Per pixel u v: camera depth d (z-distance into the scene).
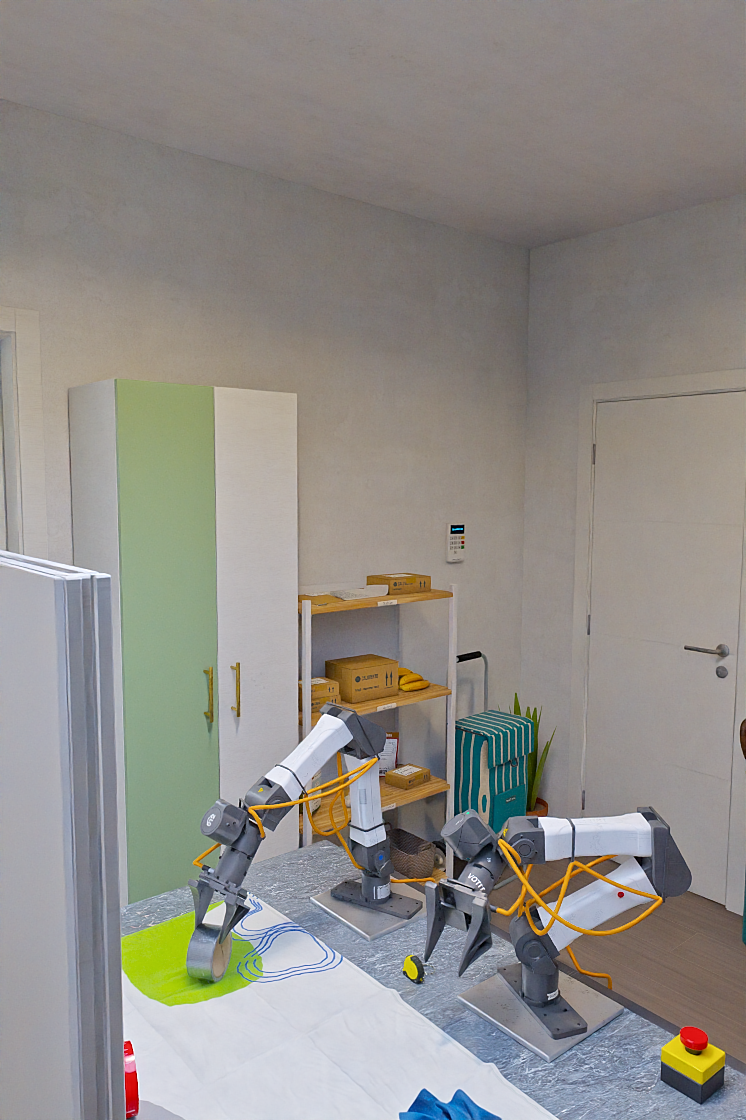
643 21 1.944
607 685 3.679
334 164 2.828
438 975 1.561
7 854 0.614
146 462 2.333
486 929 1.348
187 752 2.490
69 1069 0.532
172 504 2.395
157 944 1.660
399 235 3.335
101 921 0.541
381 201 3.200
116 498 2.305
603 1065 1.321
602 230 3.556
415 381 3.453
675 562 3.396
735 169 2.861
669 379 3.352
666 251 3.341
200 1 1.870
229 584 2.538
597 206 3.249
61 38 2.028
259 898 1.846
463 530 3.677
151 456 2.342
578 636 3.765
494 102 2.362
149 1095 1.252
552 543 3.857
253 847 1.563
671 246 3.323
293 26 1.971
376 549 3.388
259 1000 1.482
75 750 0.516
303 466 3.121
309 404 3.116
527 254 3.841
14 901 0.607
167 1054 1.338
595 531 3.677
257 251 2.921
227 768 2.585
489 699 3.916
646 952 3.005
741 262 3.116
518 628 4.012
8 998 0.636
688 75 2.201
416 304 3.423
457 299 3.573
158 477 2.360
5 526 2.565
